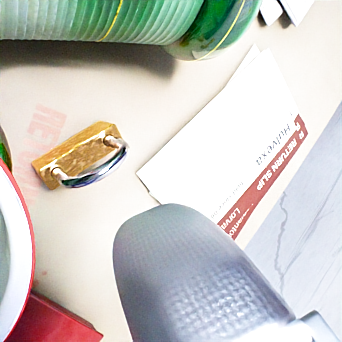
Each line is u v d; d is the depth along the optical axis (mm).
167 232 53
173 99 228
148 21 134
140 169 221
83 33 132
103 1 116
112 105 204
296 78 296
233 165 267
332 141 436
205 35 146
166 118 228
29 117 178
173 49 166
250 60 256
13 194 74
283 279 356
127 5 122
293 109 299
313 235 368
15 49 165
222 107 248
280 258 376
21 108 174
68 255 209
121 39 146
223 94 245
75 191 202
